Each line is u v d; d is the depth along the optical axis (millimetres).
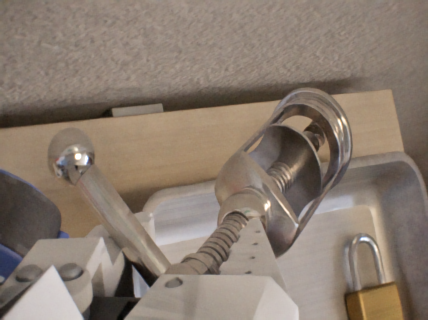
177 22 466
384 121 680
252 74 601
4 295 190
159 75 546
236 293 190
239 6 468
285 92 674
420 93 816
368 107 674
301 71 628
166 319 183
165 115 572
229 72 581
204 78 579
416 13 569
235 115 603
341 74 668
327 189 329
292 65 607
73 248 212
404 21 579
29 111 544
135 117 560
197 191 523
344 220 632
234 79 600
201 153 582
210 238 263
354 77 688
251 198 281
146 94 578
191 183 572
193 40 500
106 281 219
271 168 312
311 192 317
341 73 665
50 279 161
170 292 194
